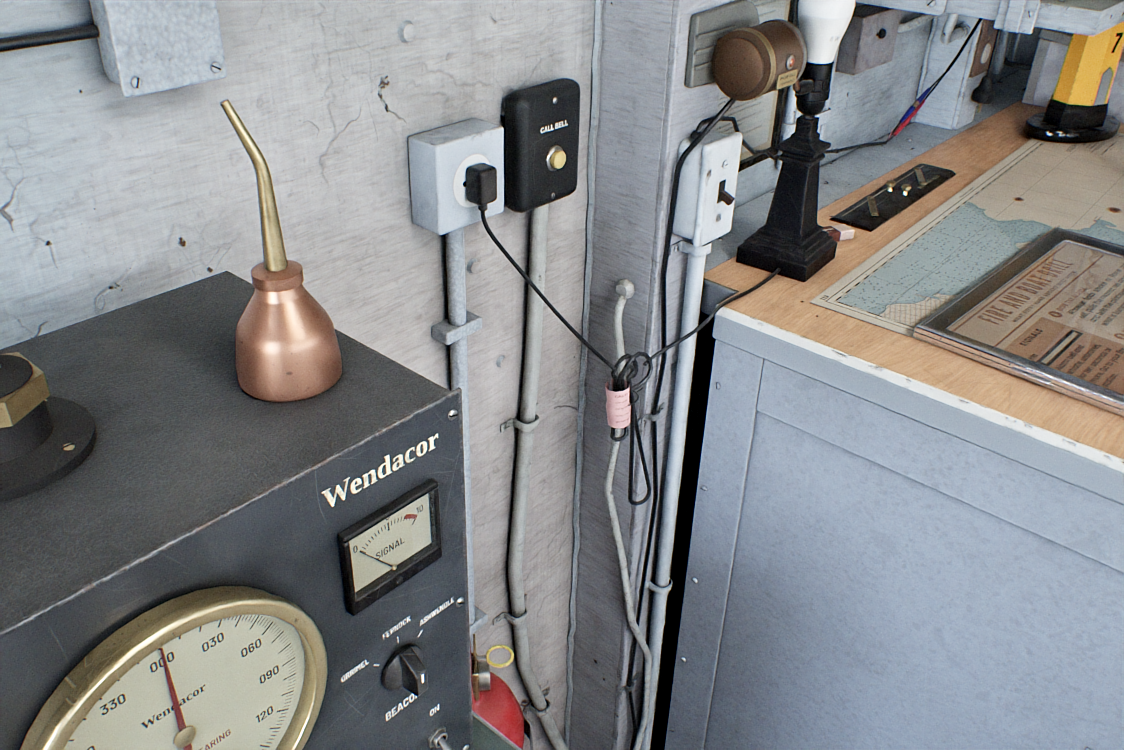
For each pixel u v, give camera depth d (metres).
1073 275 1.177
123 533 0.456
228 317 0.639
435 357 0.997
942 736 1.134
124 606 0.441
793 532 1.168
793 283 1.157
